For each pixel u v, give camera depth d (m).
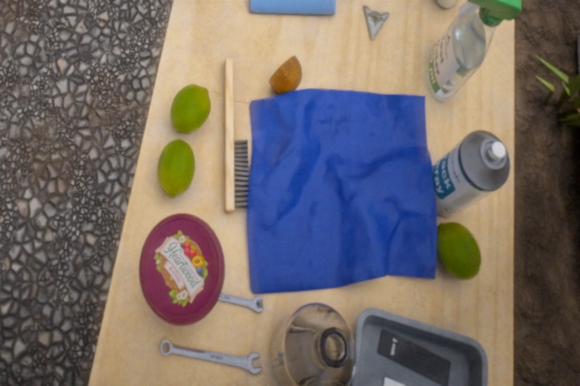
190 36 1.058
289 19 1.072
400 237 0.934
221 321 0.899
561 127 2.233
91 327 1.616
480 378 0.849
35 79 1.853
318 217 0.949
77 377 1.579
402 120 1.000
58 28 1.921
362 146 0.989
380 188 0.935
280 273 0.914
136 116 1.822
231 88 1.007
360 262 0.906
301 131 0.960
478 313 0.908
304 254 0.929
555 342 1.873
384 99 1.019
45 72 1.861
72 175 1.759
